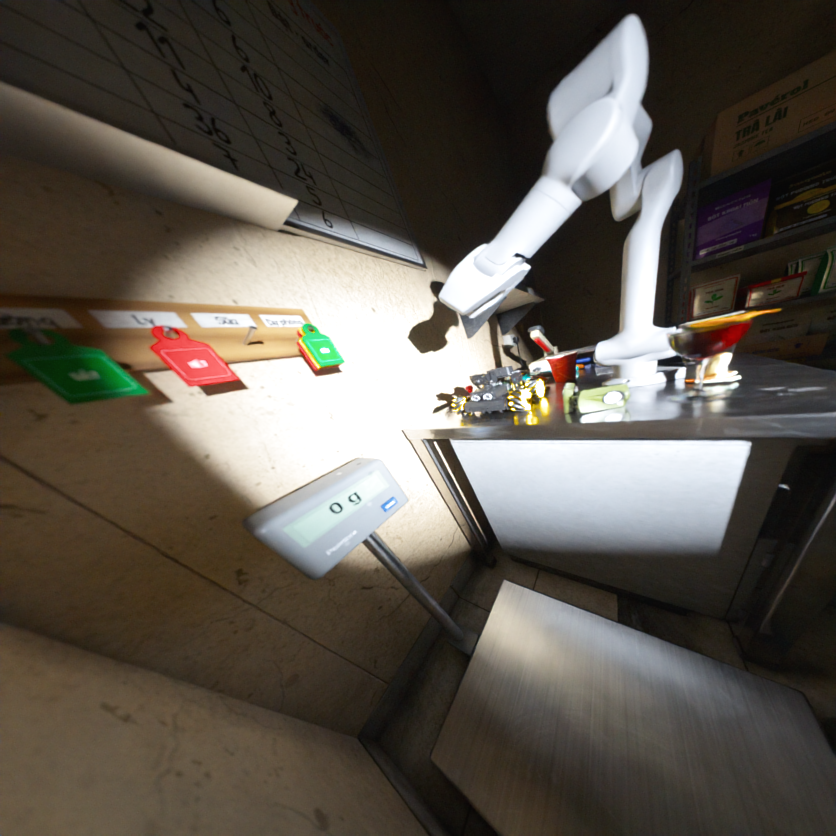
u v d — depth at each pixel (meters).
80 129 0.211
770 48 0.938
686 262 1.228
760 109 0.852
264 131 0.375
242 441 0.346
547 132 1.323
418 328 0.674
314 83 0.445
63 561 0.231
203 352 0.271
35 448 0.222
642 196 0.365
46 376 0.196
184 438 0.300
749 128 0.881
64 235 0.239
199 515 0.307
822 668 0.460
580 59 1.144
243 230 0.358
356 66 0.539
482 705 0.479
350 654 0.466
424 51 0.756
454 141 0.887
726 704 0.411
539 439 0.457
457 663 0.603
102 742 0.180
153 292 0.284
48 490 0.227
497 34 1.022
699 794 0.341
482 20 0.968
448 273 0.814
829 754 0.347
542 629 0.582
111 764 0.172
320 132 0.450
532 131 1.346
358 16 0.550
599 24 1.070
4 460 0.212
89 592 0.242
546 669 0.509
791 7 0.881
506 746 0.423
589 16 1.036
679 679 0.451
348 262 0.501
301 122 0.422
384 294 0.577
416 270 0.678
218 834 0.179
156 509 0.279
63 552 0.231
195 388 0.309
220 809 0.194
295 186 0.409
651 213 0.369
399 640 0.568
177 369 0.254
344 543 0.343
